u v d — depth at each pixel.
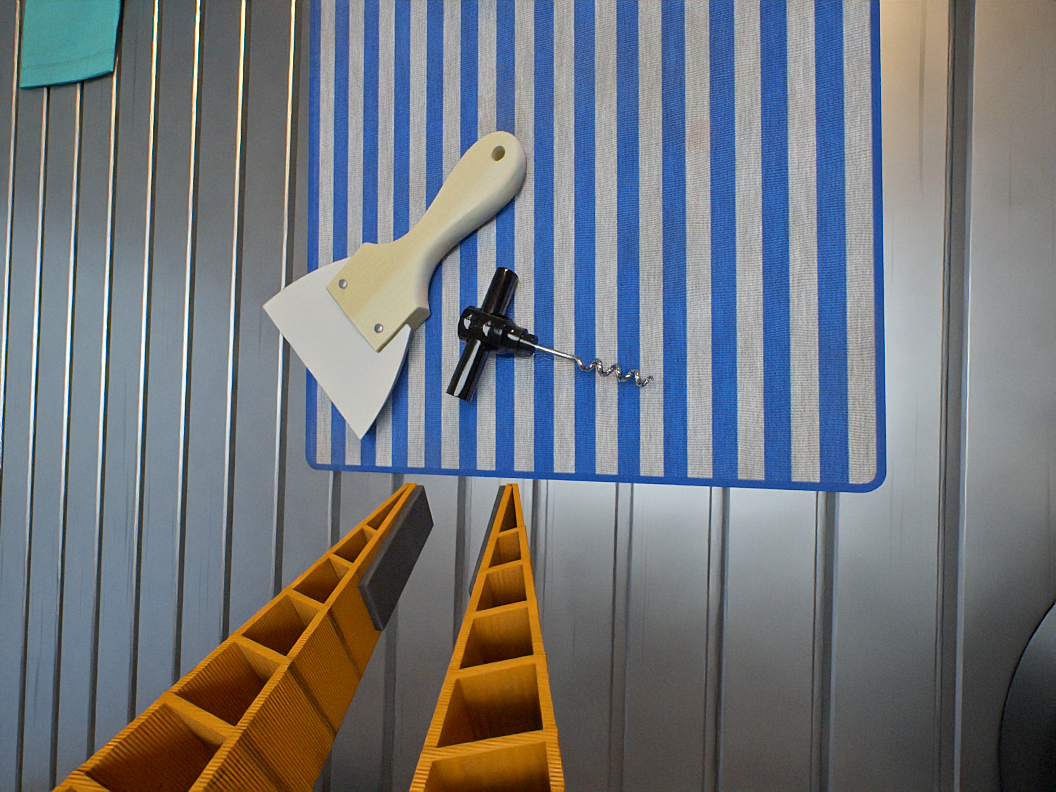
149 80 0.362
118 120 0.380
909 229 0.204
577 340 0.246
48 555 0.391
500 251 0.261
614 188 0.242
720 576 0.237
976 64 0.198
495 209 0.253
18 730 0.400
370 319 0.264
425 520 0.104
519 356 0.257
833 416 0.209
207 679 0.060
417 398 0.276
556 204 0.252
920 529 0.201
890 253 0.206
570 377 0.247
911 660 0.201
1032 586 0.189
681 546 0.232
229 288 0.332
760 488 0.217
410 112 0.282
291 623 0.073
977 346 0.196
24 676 0.402
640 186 0.238
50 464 0.392
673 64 0.234
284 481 0.322
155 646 0.348
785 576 0.217
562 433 0.248
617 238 0.241
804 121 0.215
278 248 0.318
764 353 0.218
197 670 0.059
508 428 0.258
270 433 0.317
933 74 0.203
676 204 0.232
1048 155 0.190
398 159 0.284
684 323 0.229
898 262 0.205
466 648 0.059
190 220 0.347
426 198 0.277
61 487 0.387
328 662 0.067
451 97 0.273
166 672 0.344
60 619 0.388
